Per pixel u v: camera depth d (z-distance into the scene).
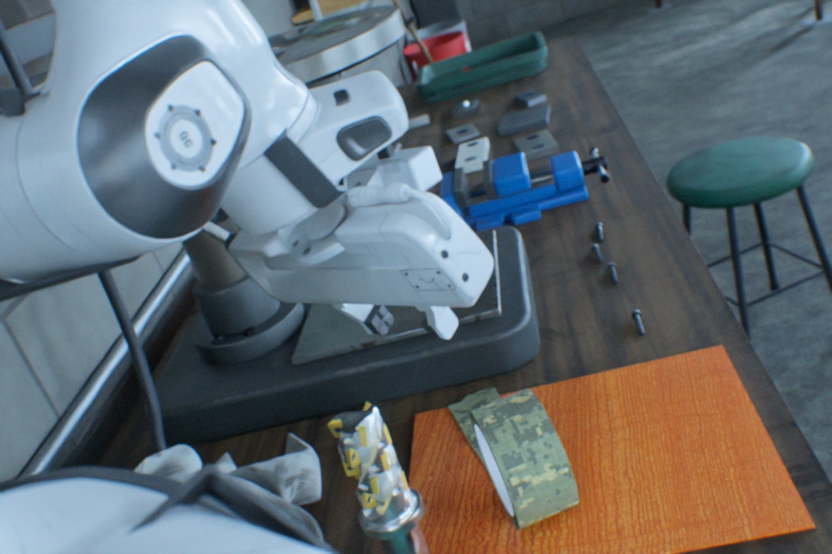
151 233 0.426
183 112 0.427
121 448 1.035
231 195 0.520
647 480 0.709
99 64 0.422
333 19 0.996
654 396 0.804
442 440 0.845
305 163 0.507
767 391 0.765
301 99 0.517
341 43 0.824
